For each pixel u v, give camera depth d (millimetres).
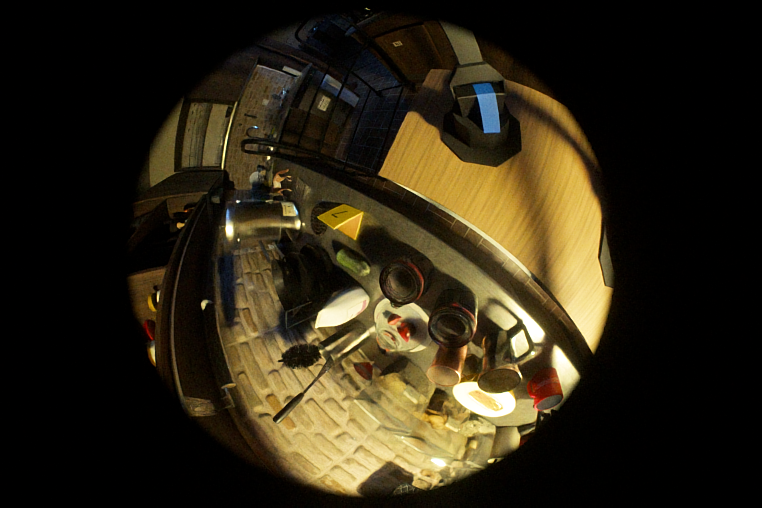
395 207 596
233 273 579
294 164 747
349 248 498
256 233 554
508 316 203
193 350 151
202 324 280
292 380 346
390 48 360
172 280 158
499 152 186
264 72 539
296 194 721
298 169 708
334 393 368
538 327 148
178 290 181
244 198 1325
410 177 353
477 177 243
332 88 970
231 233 451
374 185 1437
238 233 470
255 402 209
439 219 1077
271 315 528
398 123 1090
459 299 219
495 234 243
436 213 1084
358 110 1356
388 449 194
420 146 312
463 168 259
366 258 452
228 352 294
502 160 187
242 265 654
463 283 273
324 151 1636
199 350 182
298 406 272
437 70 181
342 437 218
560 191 111
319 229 590
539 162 130
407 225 344
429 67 467
